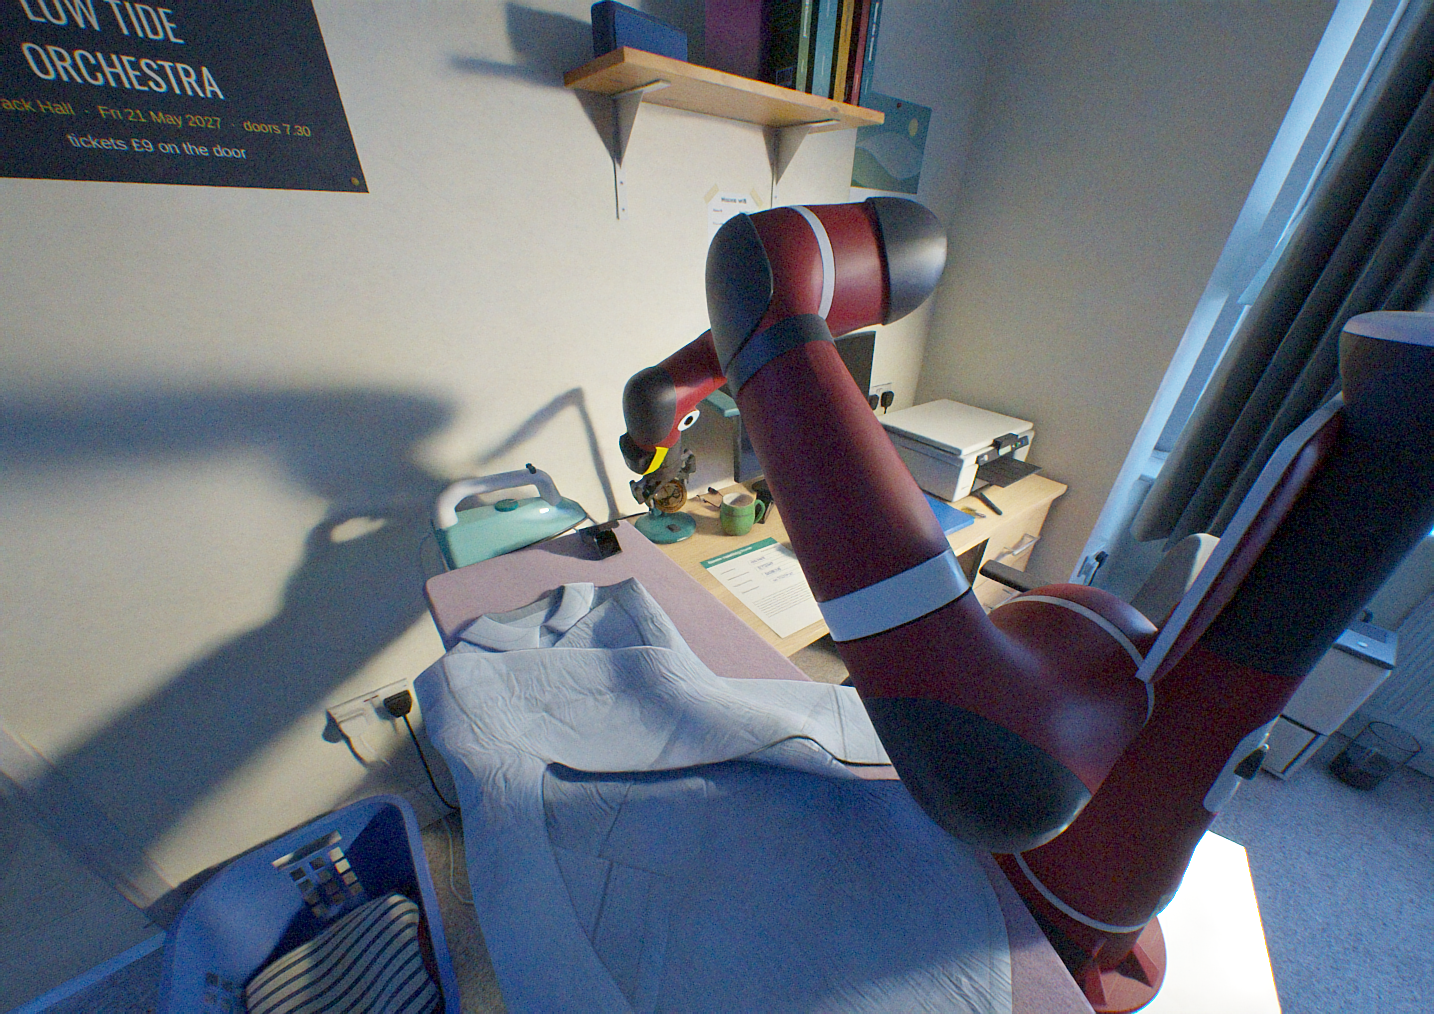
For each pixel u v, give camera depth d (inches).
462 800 19.72
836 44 37.46
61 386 26.51
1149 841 16.87
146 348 27.76
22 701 30.59
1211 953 20.84
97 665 32.02
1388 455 10.61
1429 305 40.63
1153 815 16.54
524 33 31.97
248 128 26.70
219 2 24.51
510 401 40.84
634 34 31.17
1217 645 13.86
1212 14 43.93
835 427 13.46
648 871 18.45
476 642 27.83
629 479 51.21
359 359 33.71
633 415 30.04
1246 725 14.22
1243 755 14.77
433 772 51.39
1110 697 13.80
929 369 74.09
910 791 14.07
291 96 27.15
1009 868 20.76
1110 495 61.23
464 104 31.63
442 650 46.35
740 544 48.35
